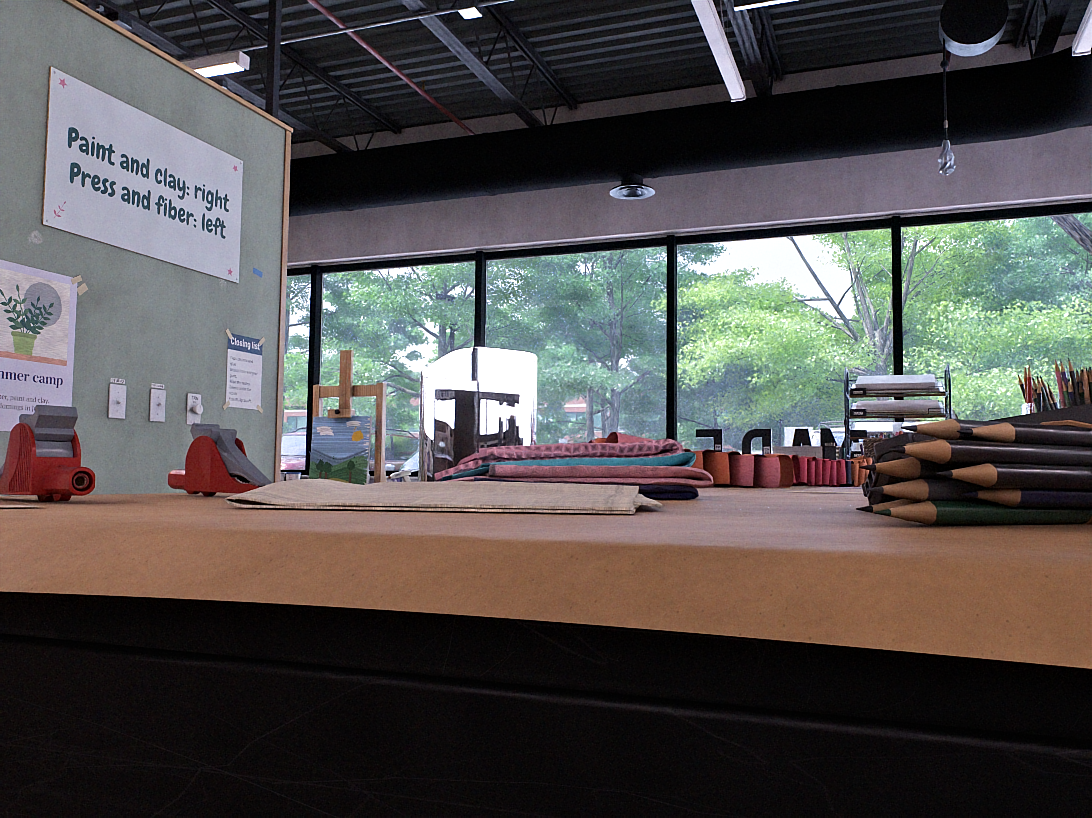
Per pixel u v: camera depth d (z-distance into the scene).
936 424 0.274
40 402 2.777
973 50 4.412
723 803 0.178
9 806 0.243
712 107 5.919
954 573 0.157
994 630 0.144
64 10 2.881
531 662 0.191
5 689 0.247
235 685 0.221
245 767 0.218
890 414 5.815
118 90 3.080
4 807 0.244
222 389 3.540
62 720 0.239
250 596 0.190
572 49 6.517
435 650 0.199
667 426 6.935
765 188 6.744
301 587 0.190
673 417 6.923
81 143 2.927
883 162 6.463
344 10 5.963
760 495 0.735
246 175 3.692
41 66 2.799
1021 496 0.273
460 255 7.722
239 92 6.069
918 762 0.167
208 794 0.221
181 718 0.226
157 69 3.247
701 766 0.180
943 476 0.274
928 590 0.155
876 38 6.262
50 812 0.238
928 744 0.166
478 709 0.198
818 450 6.469
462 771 0.198
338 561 0.196
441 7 5.911
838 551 0.174
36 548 0.225
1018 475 0.267
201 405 3.386
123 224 3.084
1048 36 5.185
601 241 7.277
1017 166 6.156
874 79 6.612
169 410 3.277
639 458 0.579
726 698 0.177
